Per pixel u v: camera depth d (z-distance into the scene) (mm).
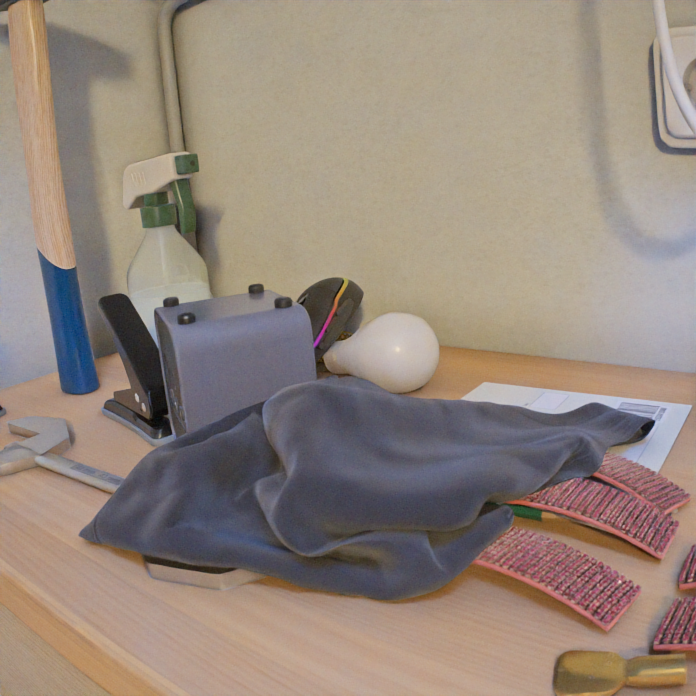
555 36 479
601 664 206
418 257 610
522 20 491
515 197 536
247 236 743
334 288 571
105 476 388
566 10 467
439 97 555
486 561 261
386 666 227
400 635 243
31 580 296
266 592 278
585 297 520
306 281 704
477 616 248
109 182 709
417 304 624
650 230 474
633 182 473
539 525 305
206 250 792
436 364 489
